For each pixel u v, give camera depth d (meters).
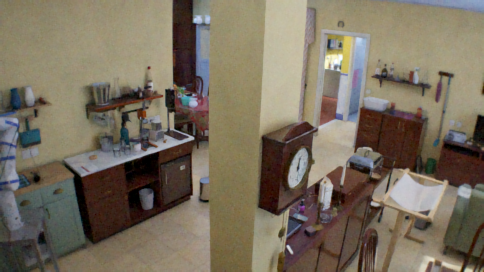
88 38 3.085
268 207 1.487
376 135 5.383
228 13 1.342
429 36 4.803
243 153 1.474
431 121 5.111
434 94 4.978
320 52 6.152
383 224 3.804
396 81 5.160
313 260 2.298
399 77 5.306
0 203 1.990
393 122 5.145
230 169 1.553
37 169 2.797
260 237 1.613
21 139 2.735
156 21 3.652
